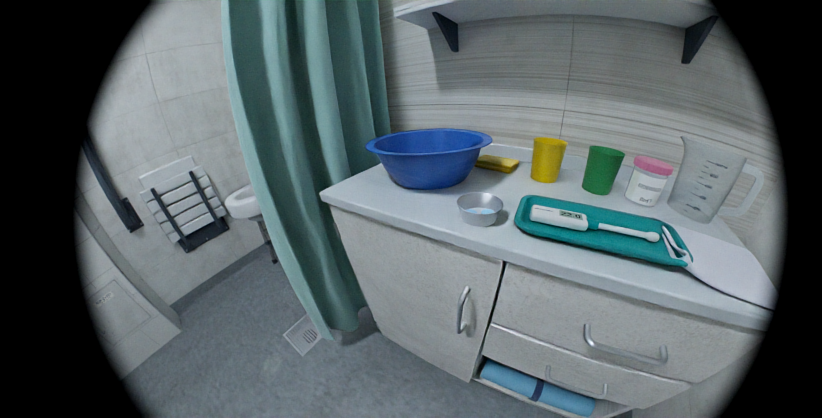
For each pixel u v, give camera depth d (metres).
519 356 0.392
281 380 0.739
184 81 0.755
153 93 0.634
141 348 0.619
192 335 0.848
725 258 0.176
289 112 0.417
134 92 0.543
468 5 0.336
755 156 0.220
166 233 0.847
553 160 0.394
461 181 0.436
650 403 0.261
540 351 0.348
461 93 0.554
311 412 0.640
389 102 0.687
